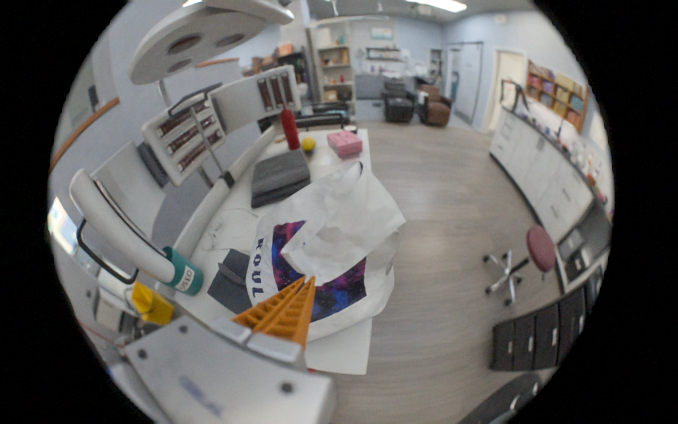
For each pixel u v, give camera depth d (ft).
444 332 2.030
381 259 0.621
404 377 1.576
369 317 0.736
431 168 5.661
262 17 0.550
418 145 7.016
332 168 1.748
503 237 3.033
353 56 12.326
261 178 1.591
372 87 13.558
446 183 4.978
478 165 5.520
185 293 0.779
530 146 2.835
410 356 1.885
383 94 8.564
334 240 0.493
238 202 1.557
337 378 1.792
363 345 0.624
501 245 2.900
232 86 1.589
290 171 1.595
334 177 0.593
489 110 6.509
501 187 4.378
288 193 1.451
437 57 9.756
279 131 10.467
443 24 6.726
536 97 2.049
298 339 0.221
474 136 7.713
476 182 4.797
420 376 1.492
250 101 1.892
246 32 0.751
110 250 0.598
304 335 0.266
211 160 2.612
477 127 8.251
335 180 0.588
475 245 3.191
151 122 0.717
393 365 1.830
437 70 11.232
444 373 1.351
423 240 3.676
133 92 0.677
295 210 0.620
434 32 8.080
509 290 1.980
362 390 1.532
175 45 0.344
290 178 1.502
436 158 6.121
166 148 0.939
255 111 2.025
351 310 0.646
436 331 2.106
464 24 4.328
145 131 0.688
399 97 8.969
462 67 7.435
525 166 3.329
